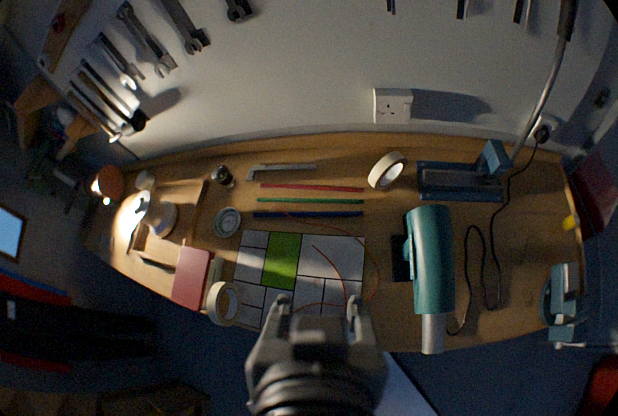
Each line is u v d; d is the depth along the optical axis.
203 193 0.665
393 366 0.470
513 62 0.201
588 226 0.278
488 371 0.698
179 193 0.716
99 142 0.712
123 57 0.309
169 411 0.706
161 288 0.573
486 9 0.142
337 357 0.090
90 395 0.399
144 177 0.761
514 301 0.296
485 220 0.404
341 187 0.539
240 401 1.045
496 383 0.619
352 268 0.458
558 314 0.187
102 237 0.809
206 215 0.639
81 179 1.079
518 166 0.417
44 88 0.258
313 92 0.436
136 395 0.744
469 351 0.829
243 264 0.531
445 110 0.392
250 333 1.274
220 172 0.590
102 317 0.801
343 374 0.079
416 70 0.324
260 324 0.453
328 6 0.242
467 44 0.226
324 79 0.397
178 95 0.460
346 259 0.470
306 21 0.276
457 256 0.398
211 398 1.082
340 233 0.503
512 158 0.313
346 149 0.601
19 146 0.353
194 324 1.393
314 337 0.097
